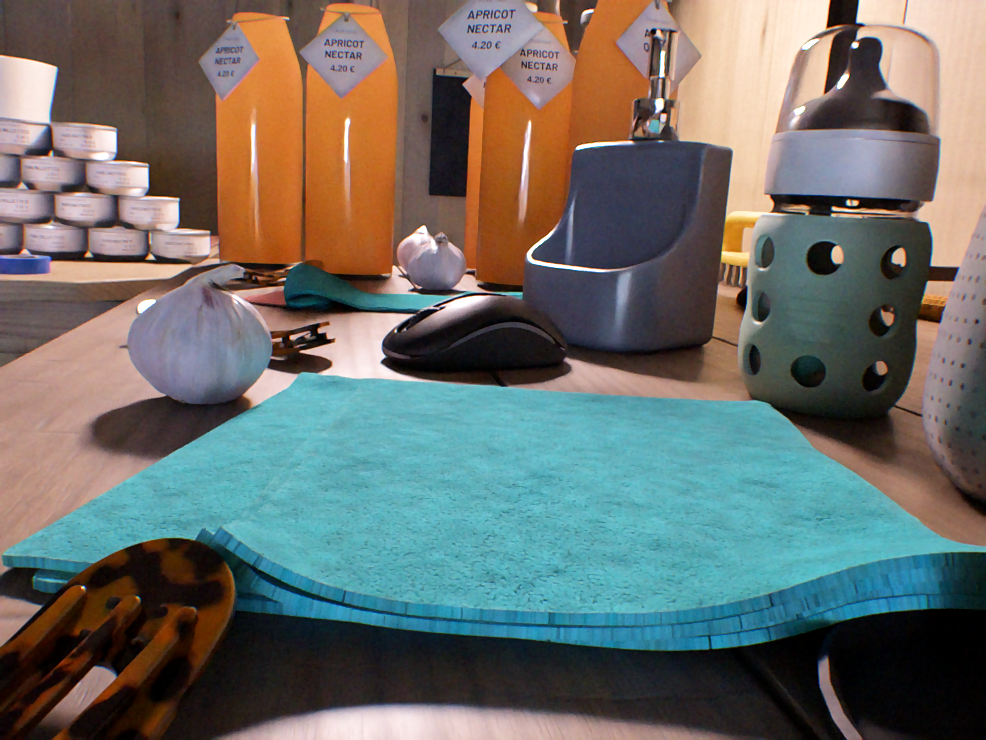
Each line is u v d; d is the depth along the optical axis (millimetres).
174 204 1210
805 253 314
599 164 496
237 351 280
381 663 137
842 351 314
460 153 2763
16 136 1126
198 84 3178
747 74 1336
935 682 133
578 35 2263
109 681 128
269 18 763
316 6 3203
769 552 165
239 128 769
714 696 133
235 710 122
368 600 138
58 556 158
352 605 139
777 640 152
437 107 2715
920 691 130
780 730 125
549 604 141
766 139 1274
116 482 212
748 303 349
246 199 782
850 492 197
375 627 148
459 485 196
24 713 105
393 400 275
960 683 133
